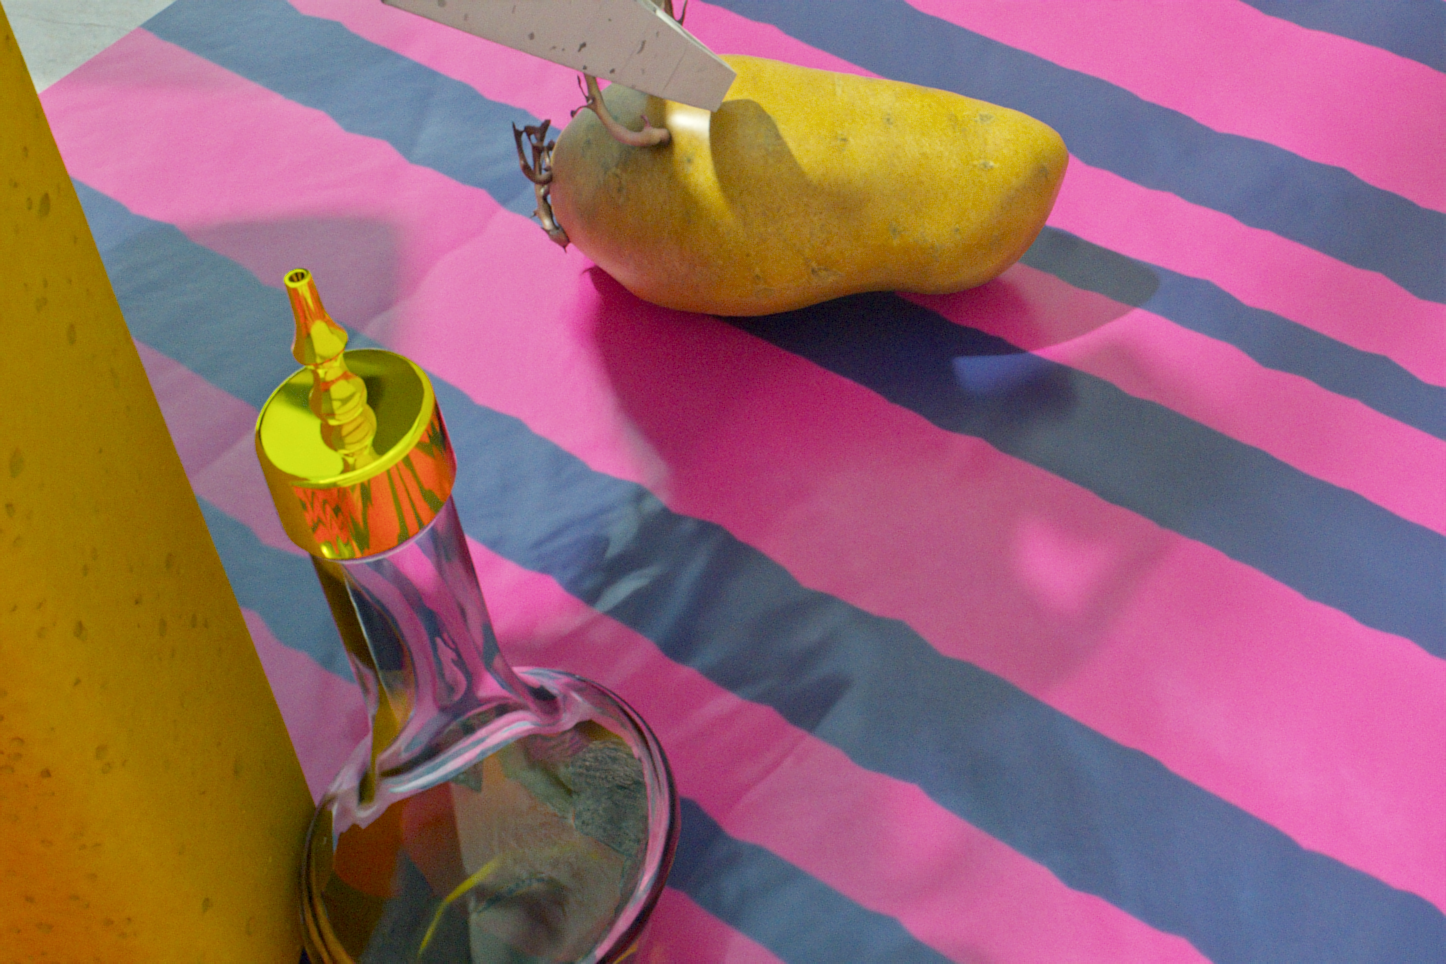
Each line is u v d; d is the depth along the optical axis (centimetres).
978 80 52.4
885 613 40.5
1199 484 43.0
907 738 38.4
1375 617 40.7
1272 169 50.0
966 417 44.3
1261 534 42.1
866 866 36.6
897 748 38.3
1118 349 45.7
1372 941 35.7
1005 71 52.6
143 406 28.1
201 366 45.0
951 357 45.5
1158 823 37.4
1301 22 54.3
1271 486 43.0
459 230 48.2
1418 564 41.7
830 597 40.8
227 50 52.8
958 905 36.1
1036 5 54.7
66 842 27.5
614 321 46.2
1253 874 36.7
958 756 38.2
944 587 40.9
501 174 49.6
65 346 26.0
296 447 27.2
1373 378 45.3
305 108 51.2
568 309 46.4
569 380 44.9
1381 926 35.9
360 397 27.3
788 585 41.0
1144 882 36.5
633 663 39.5
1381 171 50.1
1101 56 53.0
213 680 30.1
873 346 45.6
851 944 35.6
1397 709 39.2
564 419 44.1
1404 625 40.6
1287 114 51.5
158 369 44.9
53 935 28.6
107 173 49.4
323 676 39.3
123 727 27.5
